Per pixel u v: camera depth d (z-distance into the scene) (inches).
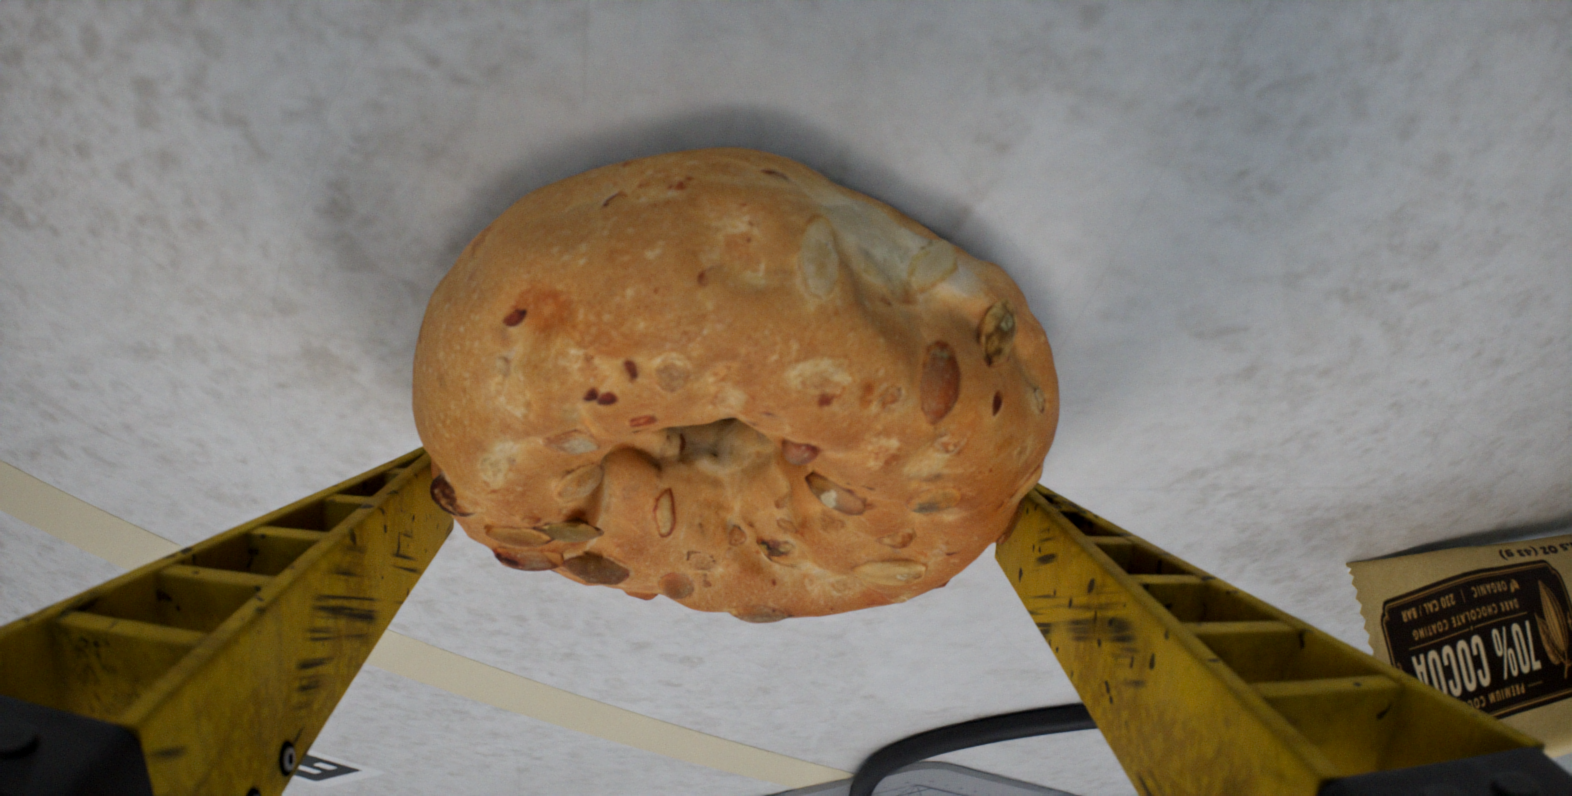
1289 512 7.86
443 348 4.46
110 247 4.84
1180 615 4.52
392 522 4.90
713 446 6.05
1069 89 4.36
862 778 13.20
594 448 4.97
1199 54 4.17
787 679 10.53
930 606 9.03
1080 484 7.30
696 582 6.25
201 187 4.56
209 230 4.82
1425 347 6.01
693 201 4.12
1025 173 4.79
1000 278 4.96
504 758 13.30
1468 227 5.05
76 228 4.68
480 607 8.87
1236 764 3.18
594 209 4.23
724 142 4.59
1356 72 4.20
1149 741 3.91
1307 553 8.57
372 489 5.21
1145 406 6.48
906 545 5.59
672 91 4.33
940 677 10.66
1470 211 4.94
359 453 6.69
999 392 4.74
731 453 6.00
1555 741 7.19
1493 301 5.60
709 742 12.48
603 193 4.32
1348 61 4.15
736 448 5.99
